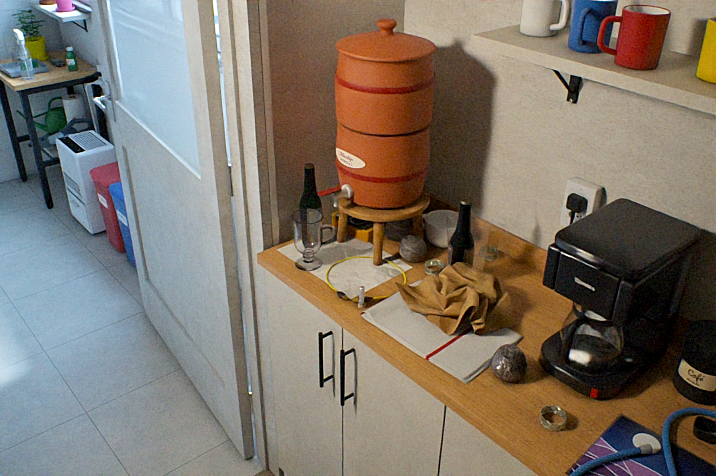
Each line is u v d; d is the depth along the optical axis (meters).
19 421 2.471
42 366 2.731
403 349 1.456
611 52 1.200
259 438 2.239
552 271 1.290
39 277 3.283
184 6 1.636
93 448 2.367
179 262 2.367
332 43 1.702
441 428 1.425
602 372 1.340
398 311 1.562
